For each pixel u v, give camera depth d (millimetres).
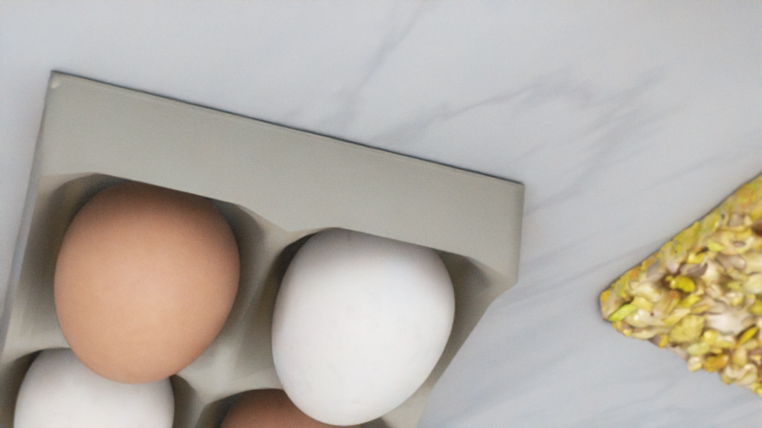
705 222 318
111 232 285
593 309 351
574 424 395
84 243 287
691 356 354
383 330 291
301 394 309
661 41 277
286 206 286
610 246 330
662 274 328
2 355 326
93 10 277
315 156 297
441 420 396
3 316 352
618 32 276
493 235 300
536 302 349
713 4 269
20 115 302
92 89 288
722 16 272
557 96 291
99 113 286
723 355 351
